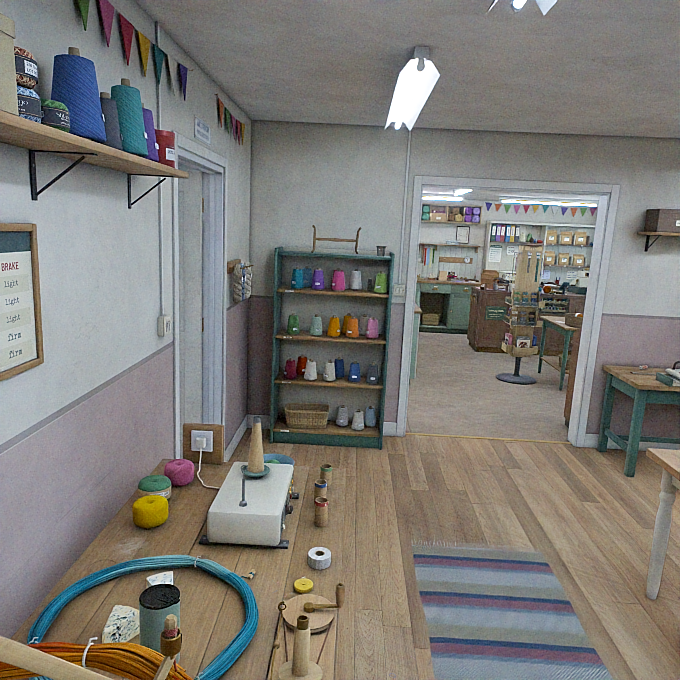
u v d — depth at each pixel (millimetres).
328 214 4526
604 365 4668
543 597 2785
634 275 4555
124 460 2240
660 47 2353
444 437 4886
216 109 3352
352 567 2953
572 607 2729
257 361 4770
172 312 2730
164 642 615
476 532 3361
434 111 3767
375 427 4693
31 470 1586
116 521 1836
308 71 2949
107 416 2060
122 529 1791
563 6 1979
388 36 2359
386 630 2507
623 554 3216
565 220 10065
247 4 2096
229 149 3729
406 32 2302
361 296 4608
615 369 4544
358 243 4563
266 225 4555
